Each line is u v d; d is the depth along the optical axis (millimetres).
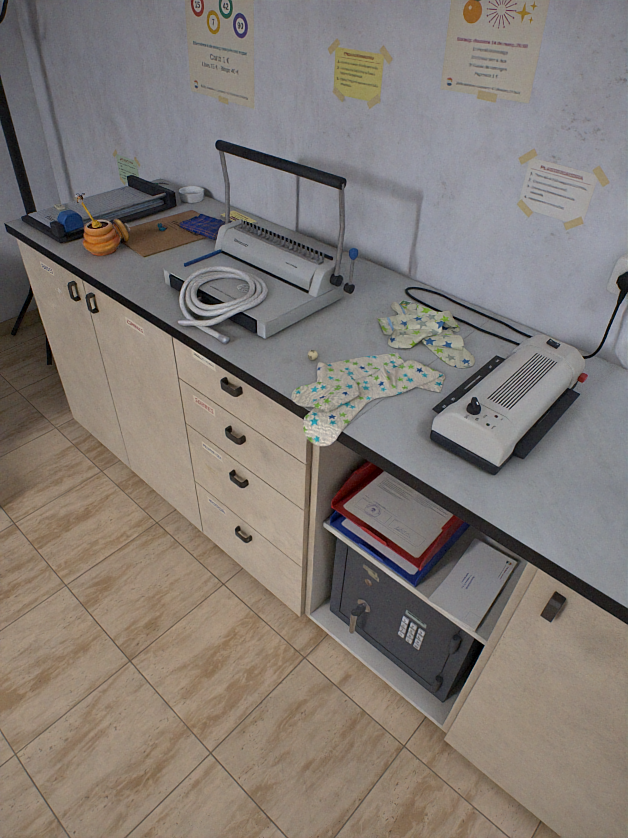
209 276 1332
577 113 1039
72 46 2040
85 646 1616
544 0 980
